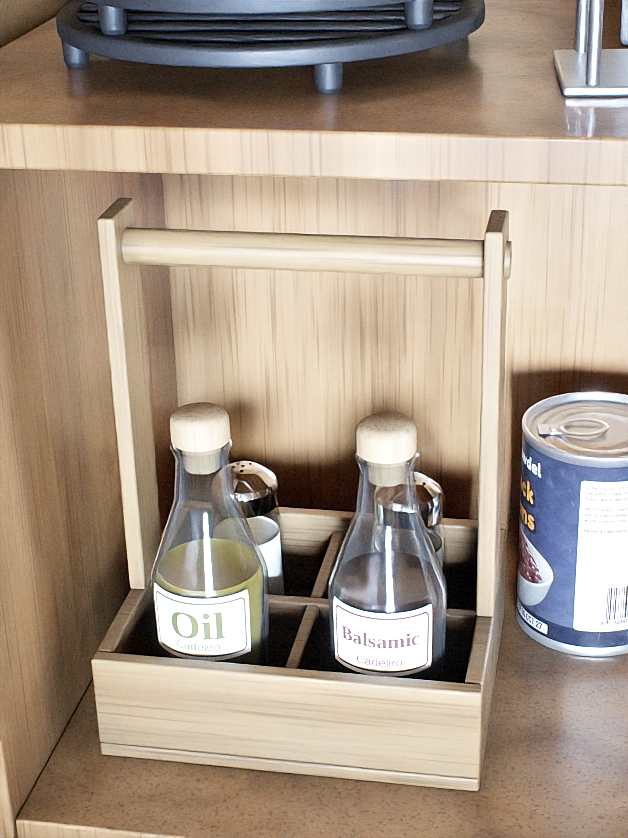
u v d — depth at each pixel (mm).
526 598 766
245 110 525
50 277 661
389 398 849
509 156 490
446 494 869
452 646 719
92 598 743
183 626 671
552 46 606
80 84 567
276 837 640
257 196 813
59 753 695
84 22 584
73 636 718
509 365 828
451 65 580
